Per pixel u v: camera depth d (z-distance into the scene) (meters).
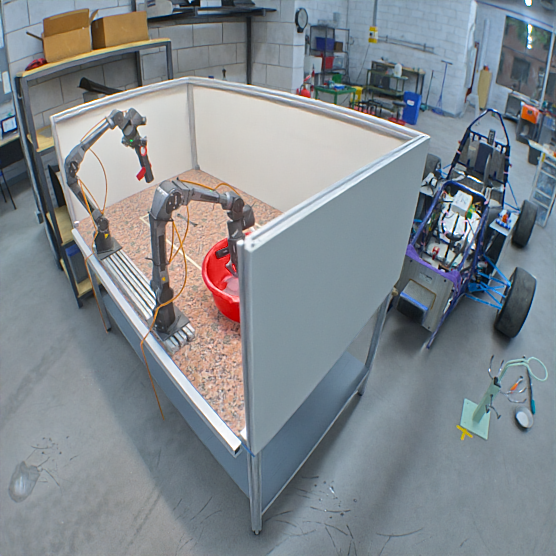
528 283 1.930
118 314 1.964
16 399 1.682
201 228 1.703
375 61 8.592
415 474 1.501
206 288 1.359
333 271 0.805
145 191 2.038
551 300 2.500
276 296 0.632
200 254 1.534
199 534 1.300
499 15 8.668
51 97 2.087
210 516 1.365
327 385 1.645
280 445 1.407
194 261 1.493
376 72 6.725
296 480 1.509
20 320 2.181
